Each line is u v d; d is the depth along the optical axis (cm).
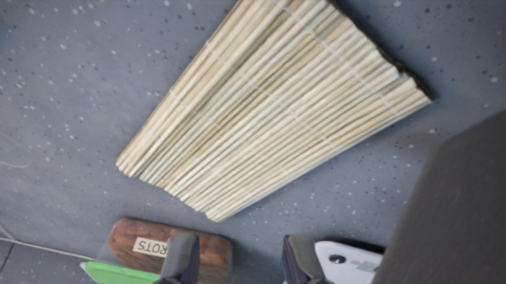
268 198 38.7
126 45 25.9
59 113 33.7
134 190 43.0
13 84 31.7
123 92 29.8
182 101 28.1
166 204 44.3
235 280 61.8
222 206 39.9
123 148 36.4
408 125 26.9
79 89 30.6
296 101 26.0
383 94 24.0
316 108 25.9
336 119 26.6
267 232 45.1
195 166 35.4
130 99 30.4
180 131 31.1
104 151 37.4
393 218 37.2
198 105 27.9
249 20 21.3
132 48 26.0
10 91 32.5
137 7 23.3
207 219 45.4
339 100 24.9
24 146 39.7
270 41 22.2
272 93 25.9
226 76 25.0
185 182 37.9
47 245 65.9
